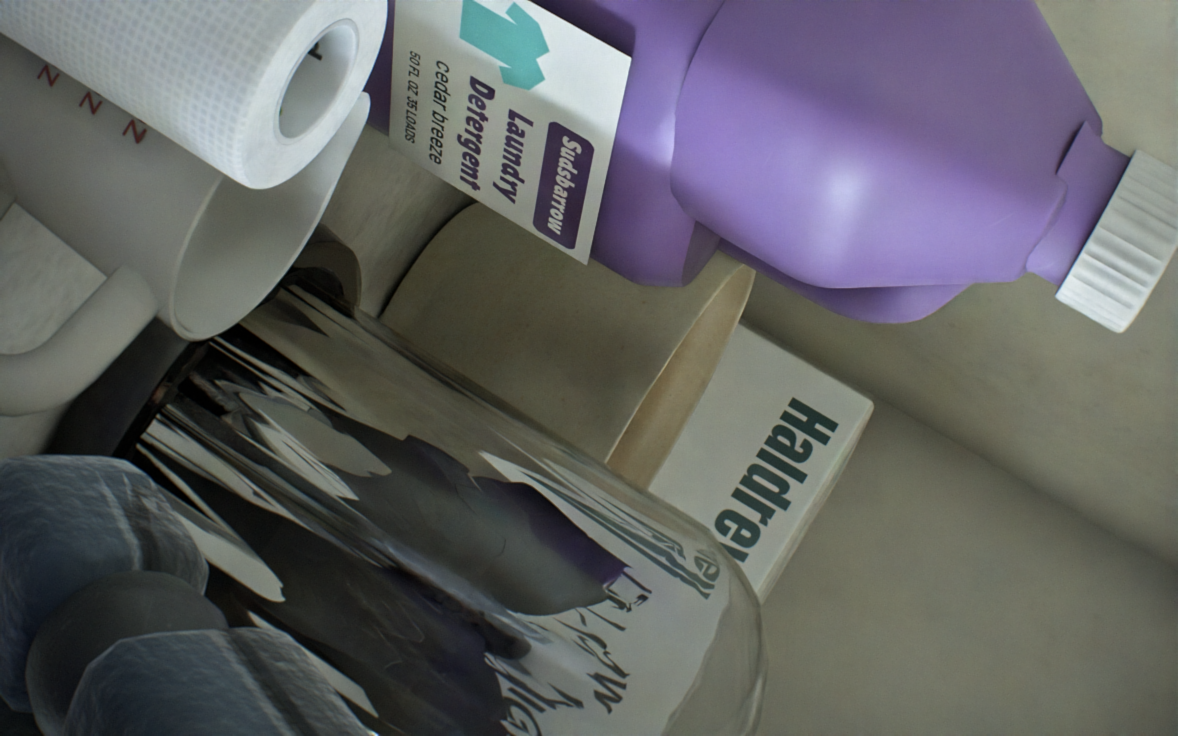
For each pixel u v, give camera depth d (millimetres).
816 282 449
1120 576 1029
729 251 515
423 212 640
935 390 1026
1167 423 901
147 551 116
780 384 835
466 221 666
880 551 1031
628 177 457
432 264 650
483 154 485
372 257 614
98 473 122
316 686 107
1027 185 419
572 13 430
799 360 842
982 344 949
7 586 113
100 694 101
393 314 646
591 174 464
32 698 109
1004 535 1039
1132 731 983
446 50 462
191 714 99
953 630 1009
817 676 993
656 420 749
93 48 294
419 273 649
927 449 1064
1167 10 657
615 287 621
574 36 429
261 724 101
